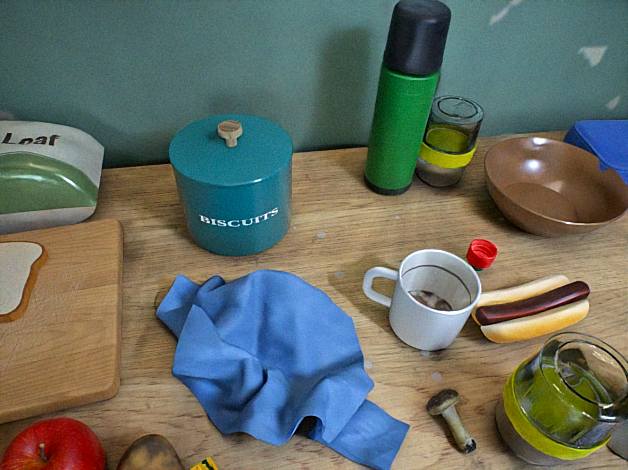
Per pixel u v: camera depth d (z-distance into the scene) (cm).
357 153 75.8
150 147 71.1
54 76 60.3
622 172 64.7
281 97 69.5
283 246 60.0
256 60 64.4
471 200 68.5
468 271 48.6
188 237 60.4
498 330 47.1
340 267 57.9
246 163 51.6
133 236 60.1
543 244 62.5
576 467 42.0
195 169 50.5
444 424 44.3
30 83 60.3
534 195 69.1
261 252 59.1
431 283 53.5
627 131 70.5
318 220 63.9
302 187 68.9
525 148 70.2
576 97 81.6
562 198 68.9
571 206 67.6
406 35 51.3
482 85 75.5
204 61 63.0
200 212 53.3
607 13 70.5
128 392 45.1
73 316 48.5
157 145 71.1
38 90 61.2
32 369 44.0
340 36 64.4
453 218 65.5
